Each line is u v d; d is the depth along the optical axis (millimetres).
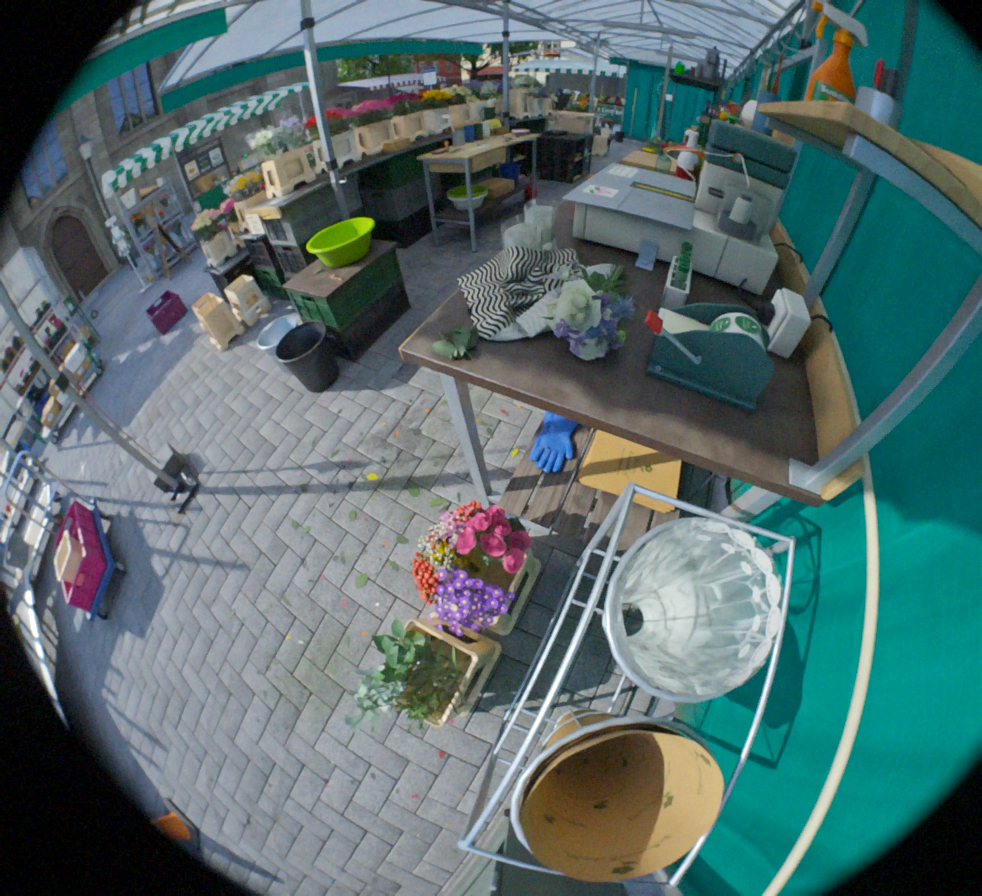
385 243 1678
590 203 639
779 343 528
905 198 382
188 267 3100
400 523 1222
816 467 372
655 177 849
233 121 3485
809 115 158
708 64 1824
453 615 645
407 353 529
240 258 1946
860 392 594
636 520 959
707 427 445
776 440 431
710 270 674
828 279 842
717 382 465
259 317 2078
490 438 1484
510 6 2047
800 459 410
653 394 480
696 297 646
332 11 1183
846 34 129
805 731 288
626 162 1411
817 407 454
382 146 2002
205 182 3075
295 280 1487
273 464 1337
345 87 9282
